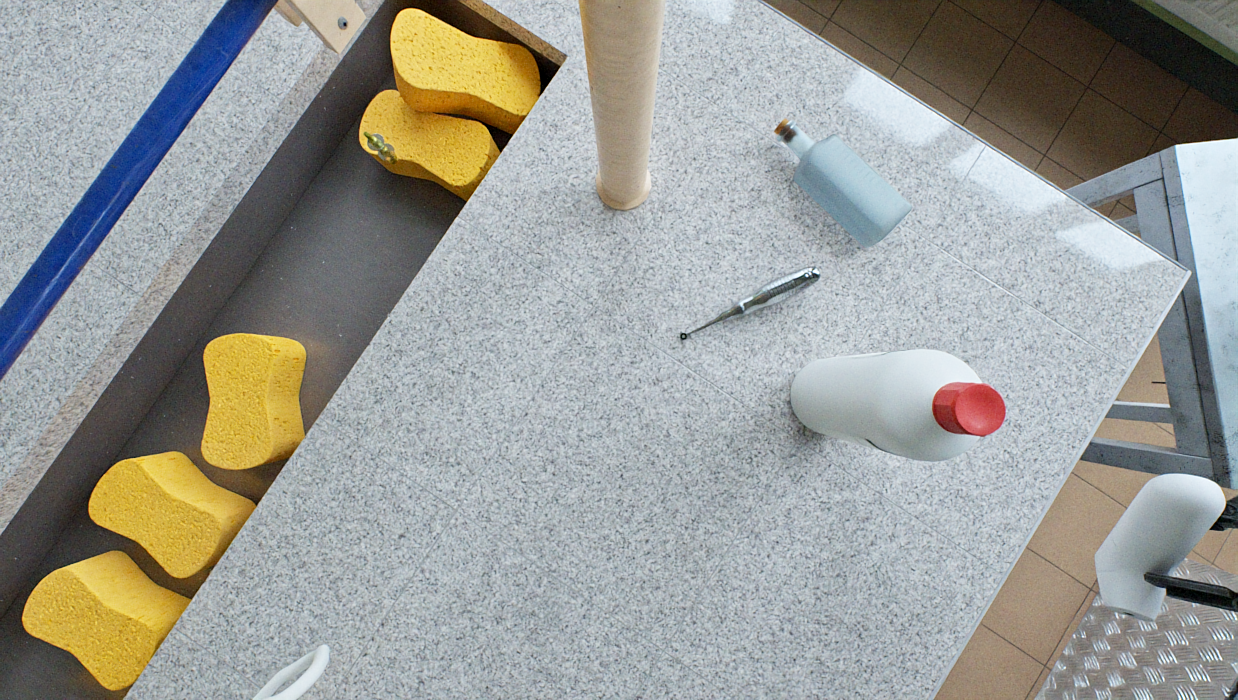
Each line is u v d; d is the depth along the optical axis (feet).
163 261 1.625
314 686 1.554
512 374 1.607
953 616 1.569
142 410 1.891
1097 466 4.457
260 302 1.948
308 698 1.552
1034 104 4.635
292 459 1.591
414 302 1.619
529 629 1.564
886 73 4.648
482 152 1.796
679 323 1.617
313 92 1.741
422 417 1.599
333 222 1.965
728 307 1.620
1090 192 2.117
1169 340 1.879
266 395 1.750
